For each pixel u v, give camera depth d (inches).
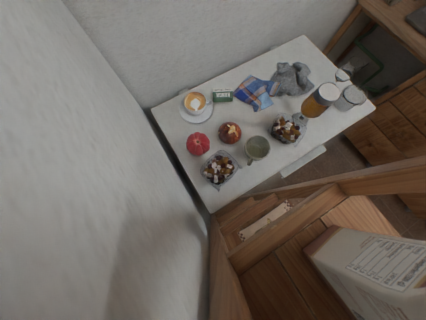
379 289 5.71
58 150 3.63
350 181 10.64
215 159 24.32
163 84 29.47
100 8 16.57
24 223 2.23
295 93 28.93
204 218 28.18
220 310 5.77
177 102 29.07
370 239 7.95
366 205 11.34
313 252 9.59
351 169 60.89
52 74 5.32
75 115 5.25
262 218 21.40
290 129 25.67
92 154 4.91
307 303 9.76
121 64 22.46
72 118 4.97
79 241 2.87
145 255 4.59
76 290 2.38
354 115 28.96
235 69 31.23
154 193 8.67
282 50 32.69
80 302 2.34
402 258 6.17
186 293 5.69
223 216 34.82
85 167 4.22
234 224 21.91
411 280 5.36
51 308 2.00
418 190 7.54
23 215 2.27
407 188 7.90
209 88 29.98
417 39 34.10
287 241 10.66
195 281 7.17
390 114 45.11
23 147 2.85
